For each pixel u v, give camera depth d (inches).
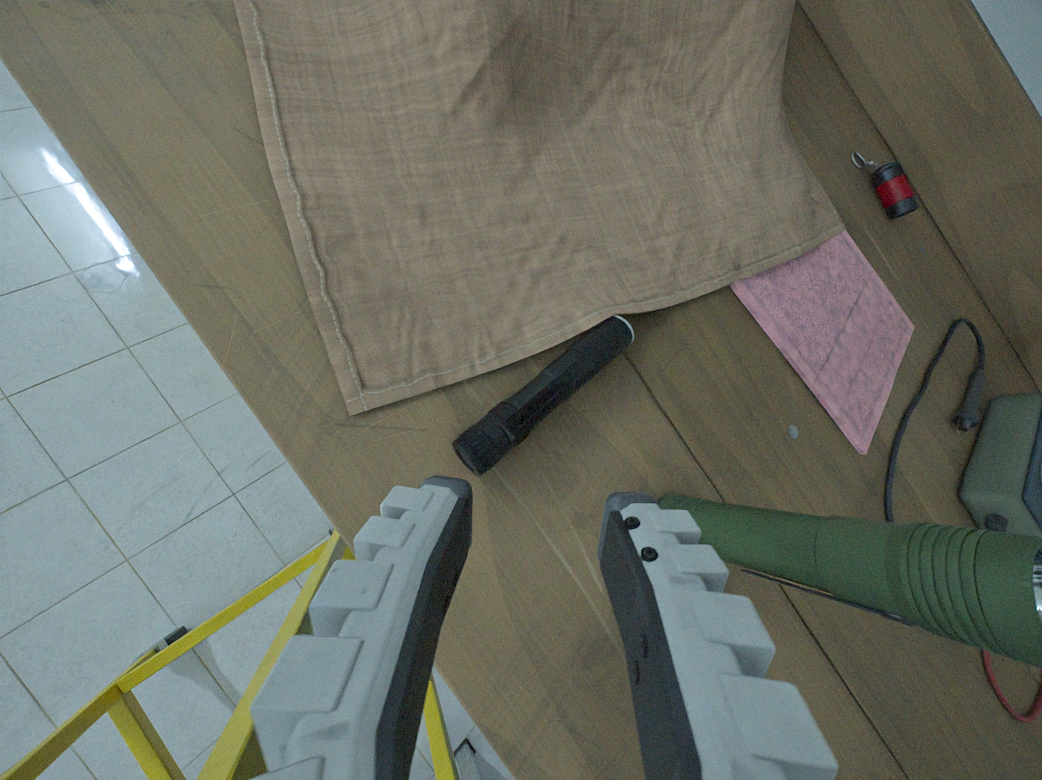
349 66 7.14
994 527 11.42
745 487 8.84
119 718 22.36
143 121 5.75
